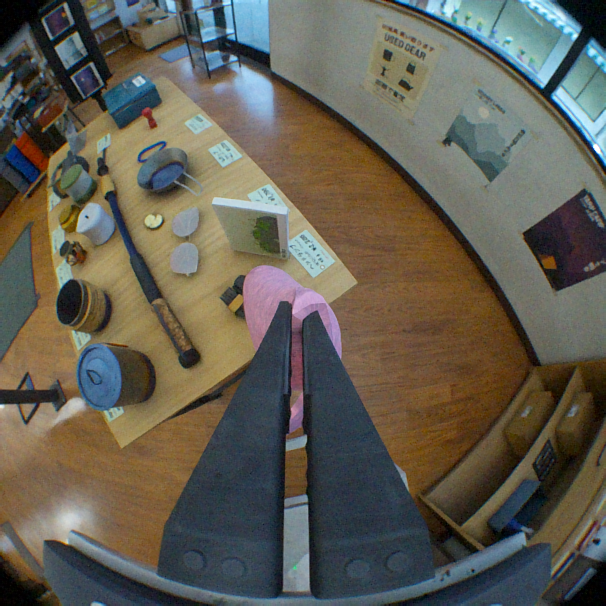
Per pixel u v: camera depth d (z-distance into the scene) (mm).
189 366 390
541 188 636
